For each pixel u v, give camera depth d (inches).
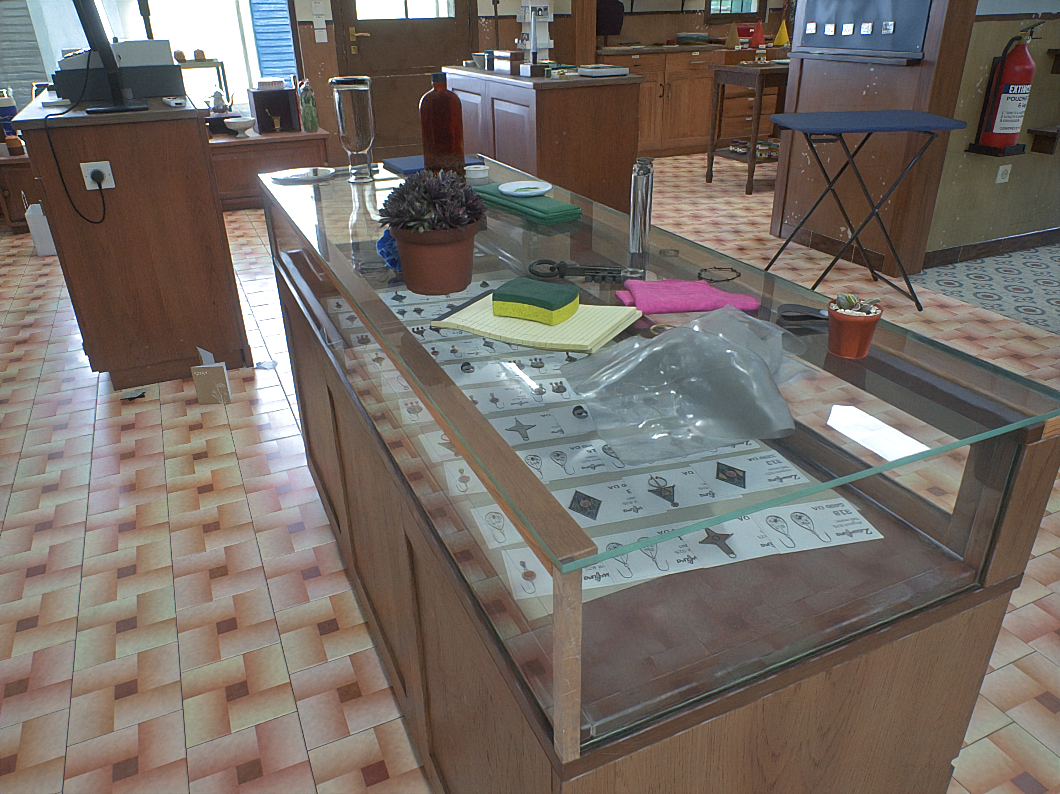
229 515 81.90
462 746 39.85
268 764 54.83
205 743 56.50
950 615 30.95
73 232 99.06
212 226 105.60
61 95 107.73
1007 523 29.91
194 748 56.13
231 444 95.25
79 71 107.48
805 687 28.57
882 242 147.60
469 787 40.35
